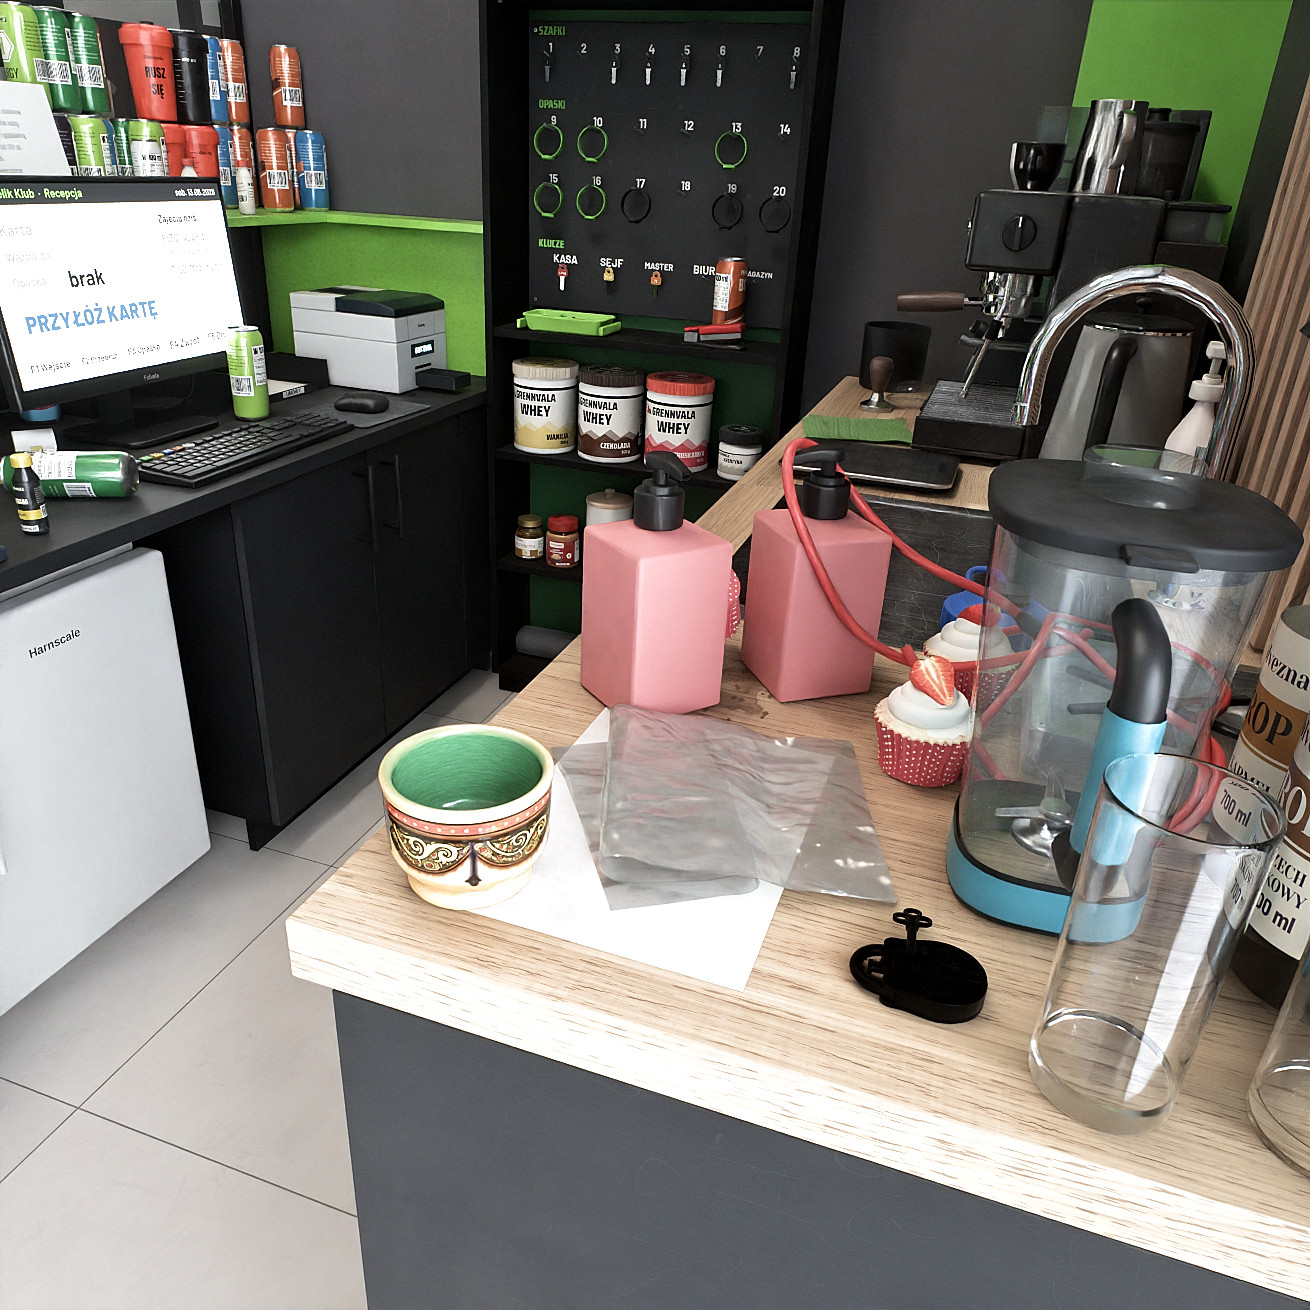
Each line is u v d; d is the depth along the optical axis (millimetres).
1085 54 1711
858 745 714
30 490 1323
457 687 2647
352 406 2031
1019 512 458
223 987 1671
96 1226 1295
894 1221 466
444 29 2215
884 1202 464
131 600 1628
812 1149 466
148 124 1972
